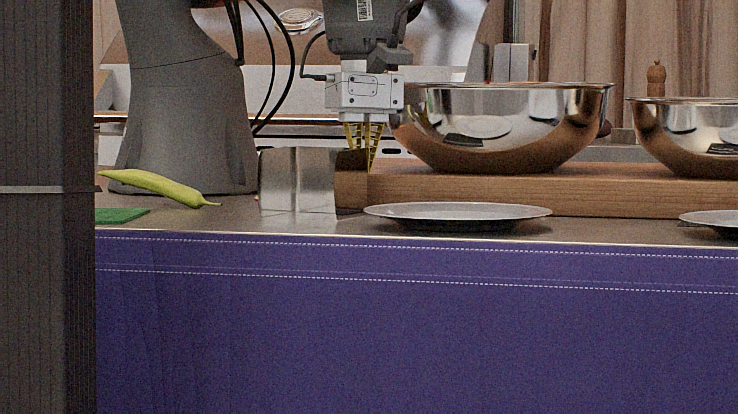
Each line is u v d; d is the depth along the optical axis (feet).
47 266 5.560
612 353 5.770
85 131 5.701
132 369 6.219
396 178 6.919
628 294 5.742
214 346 6.134
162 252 6.160
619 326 5.757
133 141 7.868
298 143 12.676
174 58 7.761
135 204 7.269
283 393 6.082
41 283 5.571
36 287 5.577
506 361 5.868
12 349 5.618
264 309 6.076
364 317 5.986
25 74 5.522
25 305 5.592
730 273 5.653
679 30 15.037
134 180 7.143
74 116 5.608
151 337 6.192
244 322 6.099
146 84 7.829
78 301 5.684
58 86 5.500
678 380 5.721
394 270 5.946
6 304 5.610
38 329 5.588
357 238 5.987
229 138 7.867
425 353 5.943
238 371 6.119
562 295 5.799
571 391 5.813
